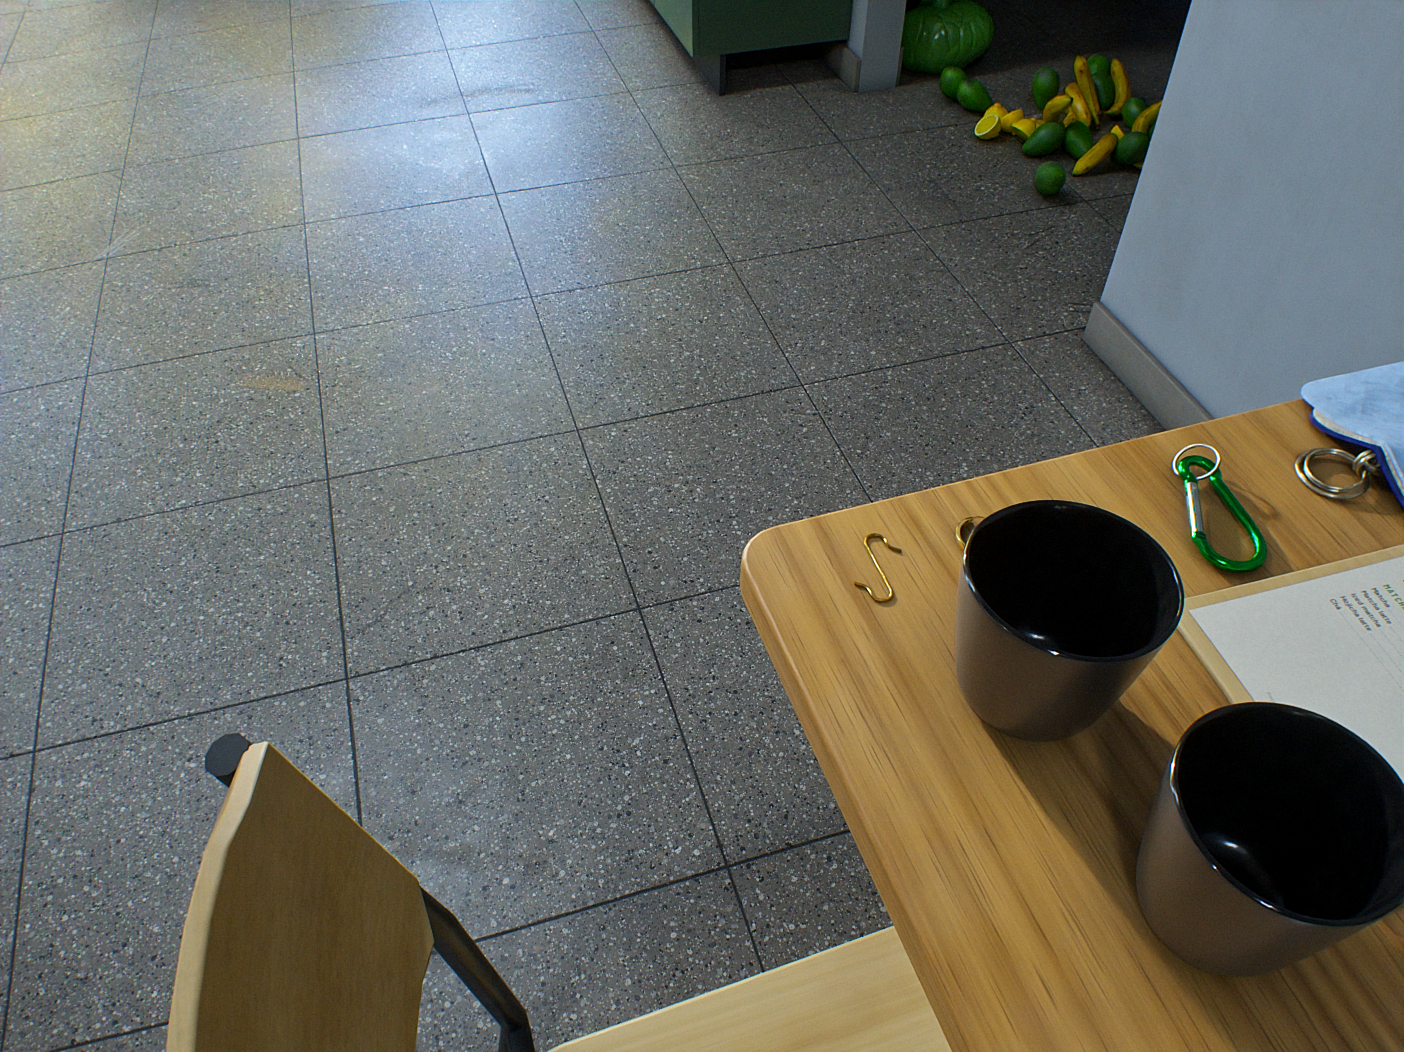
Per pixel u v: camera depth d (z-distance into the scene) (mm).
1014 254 2073
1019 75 2647
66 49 2827
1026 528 447
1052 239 2111
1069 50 2766
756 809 1245
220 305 1955
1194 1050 365
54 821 1228
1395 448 558
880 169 2308
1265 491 561
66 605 1458
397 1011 440
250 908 350
